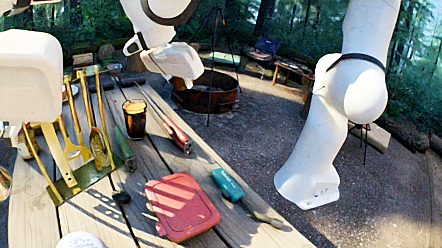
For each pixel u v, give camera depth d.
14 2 0.063
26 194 0.320
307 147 0.427
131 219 0.371
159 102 0.853
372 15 0.243
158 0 0.254
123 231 0.340
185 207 0.372
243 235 0.383
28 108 0.114
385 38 0.251
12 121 0.113
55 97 0.125
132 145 0.583
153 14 0.275
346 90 0.280
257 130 2.187
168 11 0.270
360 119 0.280
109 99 0.812
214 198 0.465
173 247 0.336
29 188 0.339
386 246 0.938
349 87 0.274
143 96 0.849
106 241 0.309
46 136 0.283
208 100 2.228
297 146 0.466
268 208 0.456
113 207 0.384
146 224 0.369
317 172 0.433
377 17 0.239
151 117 0.739
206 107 2.275
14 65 0.081
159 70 0.507
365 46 0.267
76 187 0.396
